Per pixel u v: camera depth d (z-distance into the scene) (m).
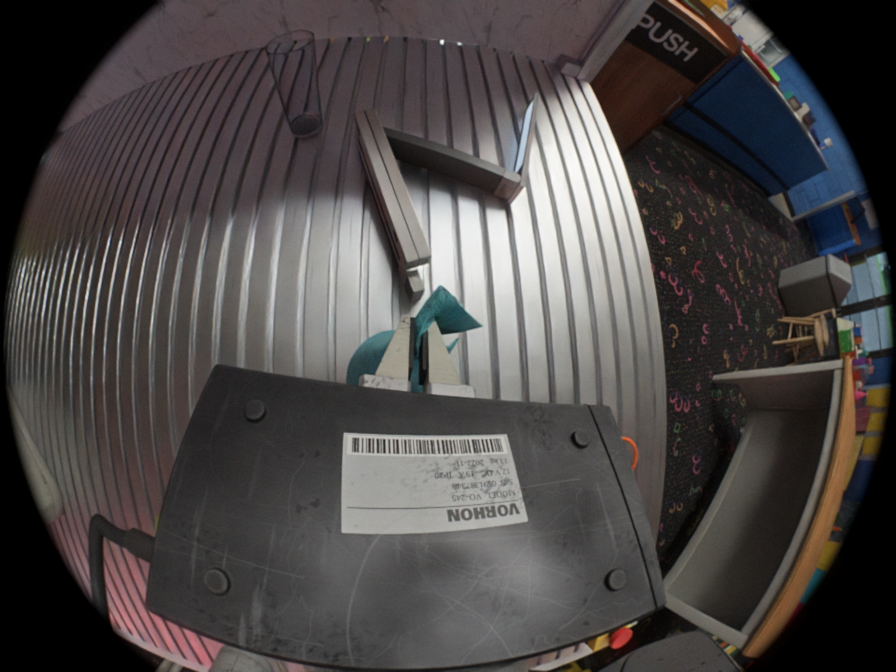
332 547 0.054
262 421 0.070
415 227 0.307
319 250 0.353
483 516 0.067
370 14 0.365
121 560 0.215
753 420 1.181
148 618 0.200
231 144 0.348
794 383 0.877
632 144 1.129
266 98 0.364
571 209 0.431
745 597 0.555
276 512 0.056
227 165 0.341
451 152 0.354
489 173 0.365
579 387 0.394
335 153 0.373
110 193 0.286
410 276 0.322
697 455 1.326
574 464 0.082
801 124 0.908
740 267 1.644
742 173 1.938
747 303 1.608
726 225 1.676
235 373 0.077
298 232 0.350
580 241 0.435
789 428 0.911
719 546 0.881
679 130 1.692
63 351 0.242
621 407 0.405
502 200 0.409
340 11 0.343
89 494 0.220
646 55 0.620
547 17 0.373
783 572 0.389
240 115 0.352
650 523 0.392
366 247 0.376
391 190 0.308
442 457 0.076
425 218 0.396
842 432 0.458
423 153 0.360
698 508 1.296
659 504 0.400
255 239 0.338
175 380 0.294
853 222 1.695
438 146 0.352
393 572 0.053
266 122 0.359
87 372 0.253
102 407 0.256
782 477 0.797
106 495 0.236
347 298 0.352
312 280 0.347
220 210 0.332
